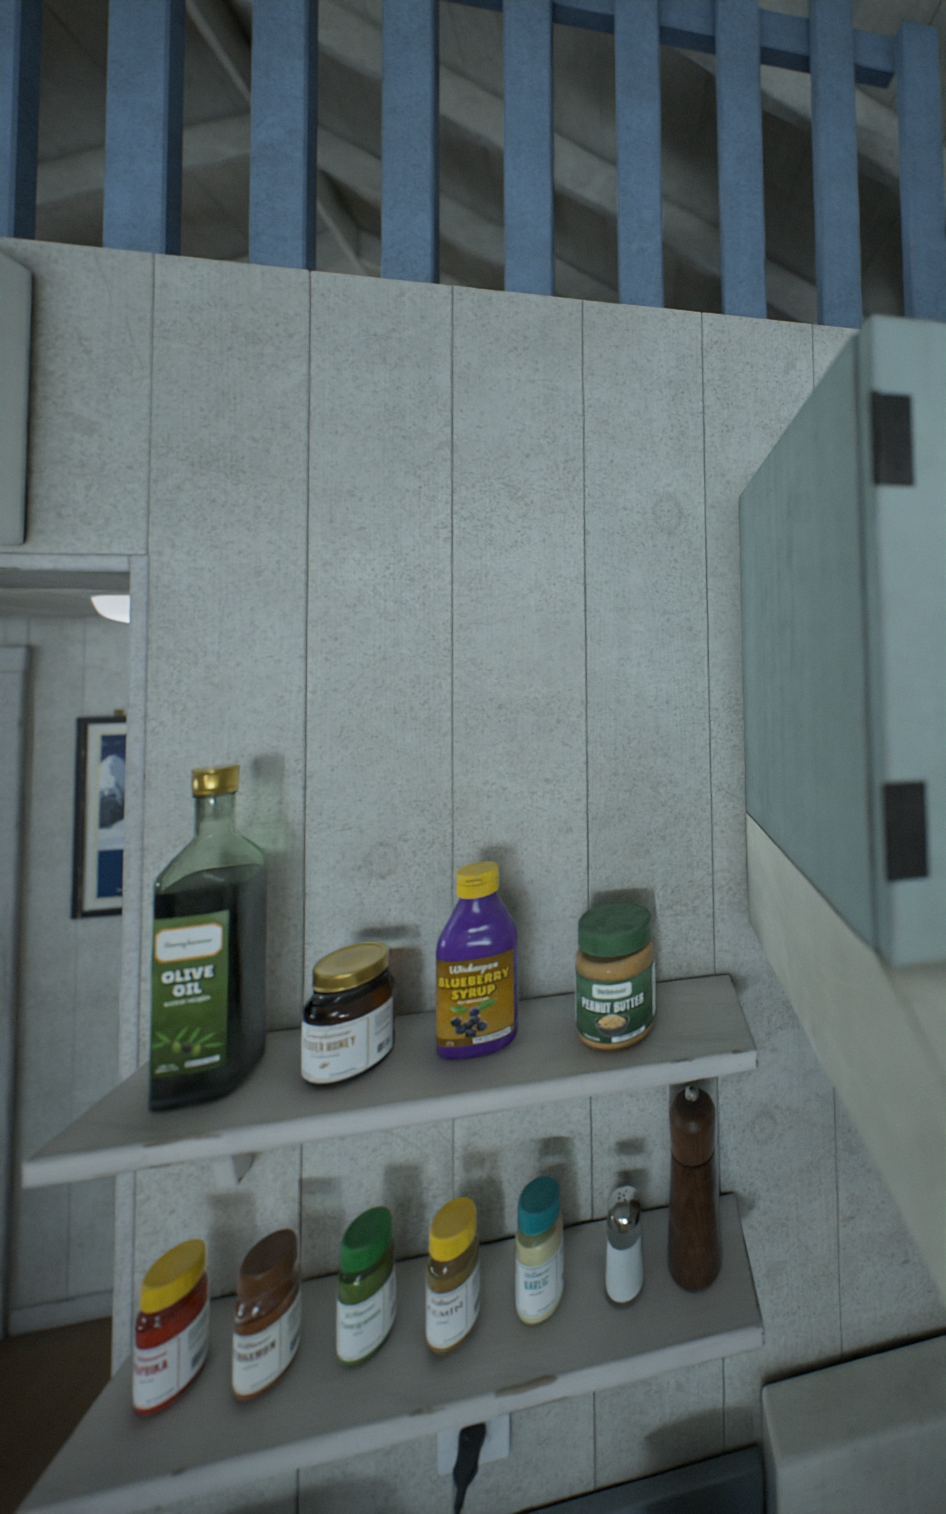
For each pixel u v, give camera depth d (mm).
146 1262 475
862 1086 311
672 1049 465
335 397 535
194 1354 422
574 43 1622
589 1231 533
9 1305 1395
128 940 482
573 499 574
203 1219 485
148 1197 478
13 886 1422
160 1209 479
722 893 585
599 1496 529
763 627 509
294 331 530
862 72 1142
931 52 1114
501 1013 466
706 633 595
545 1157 540
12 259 472
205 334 516
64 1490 369
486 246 2491
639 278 977
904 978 284
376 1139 513
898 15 1266
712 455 605
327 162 2380
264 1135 393
